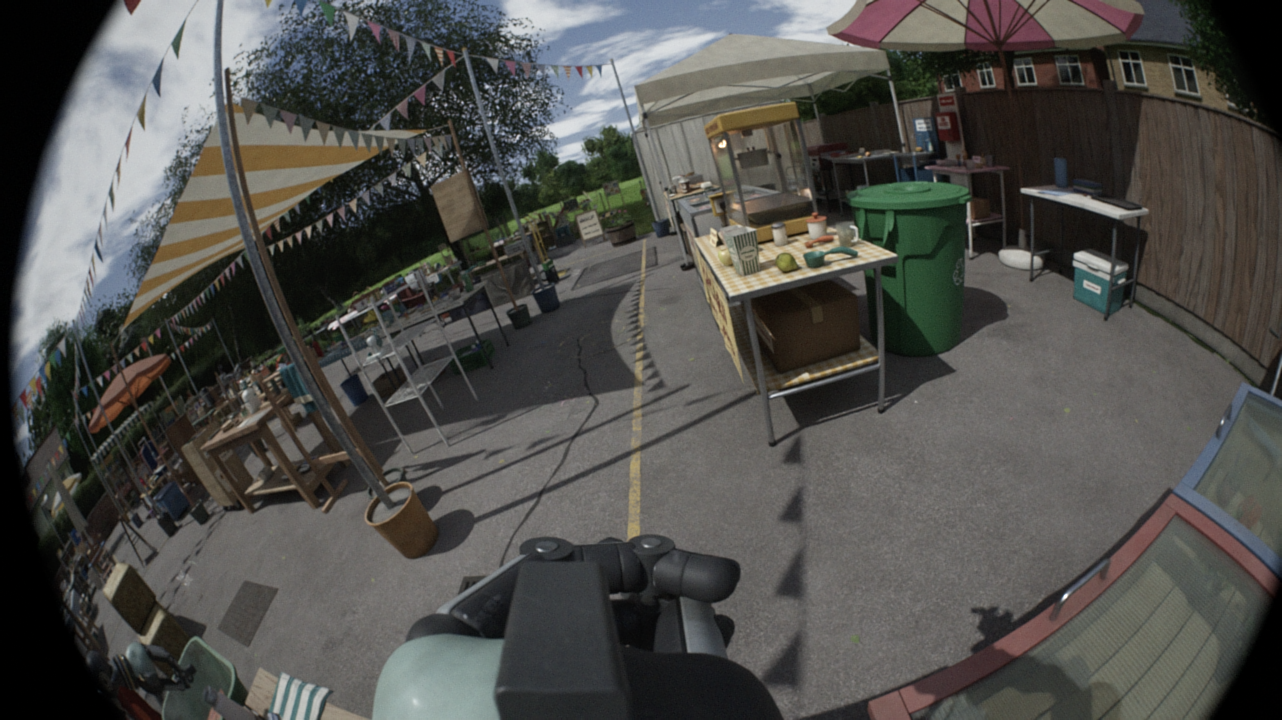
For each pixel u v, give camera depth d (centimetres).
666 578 11.5
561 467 201.4
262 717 24.6
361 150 292.7
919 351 193.8
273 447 191.8
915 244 165.8
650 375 263.8
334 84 613.6
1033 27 179.1
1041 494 98.7
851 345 168.6
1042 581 73.9
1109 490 81.3
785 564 120.4
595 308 430.7
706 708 5.4
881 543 114.1
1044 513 92.2
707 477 168.7
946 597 87.7
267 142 165.1
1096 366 131.3
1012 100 193.5
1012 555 87.3
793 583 113.1
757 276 148.0
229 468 238.6
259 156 171.2
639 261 579.4
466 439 253.3
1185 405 76.4
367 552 168.1
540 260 835.1
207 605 121.0
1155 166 96.7
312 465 209.6
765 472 161.4
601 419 232.5
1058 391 132.8
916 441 147.1
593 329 372.9
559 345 360.2
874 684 74.8
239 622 114.0
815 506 137.9
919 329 187.8
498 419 266.6
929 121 332.8
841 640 90.4
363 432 316.0
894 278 183.6
